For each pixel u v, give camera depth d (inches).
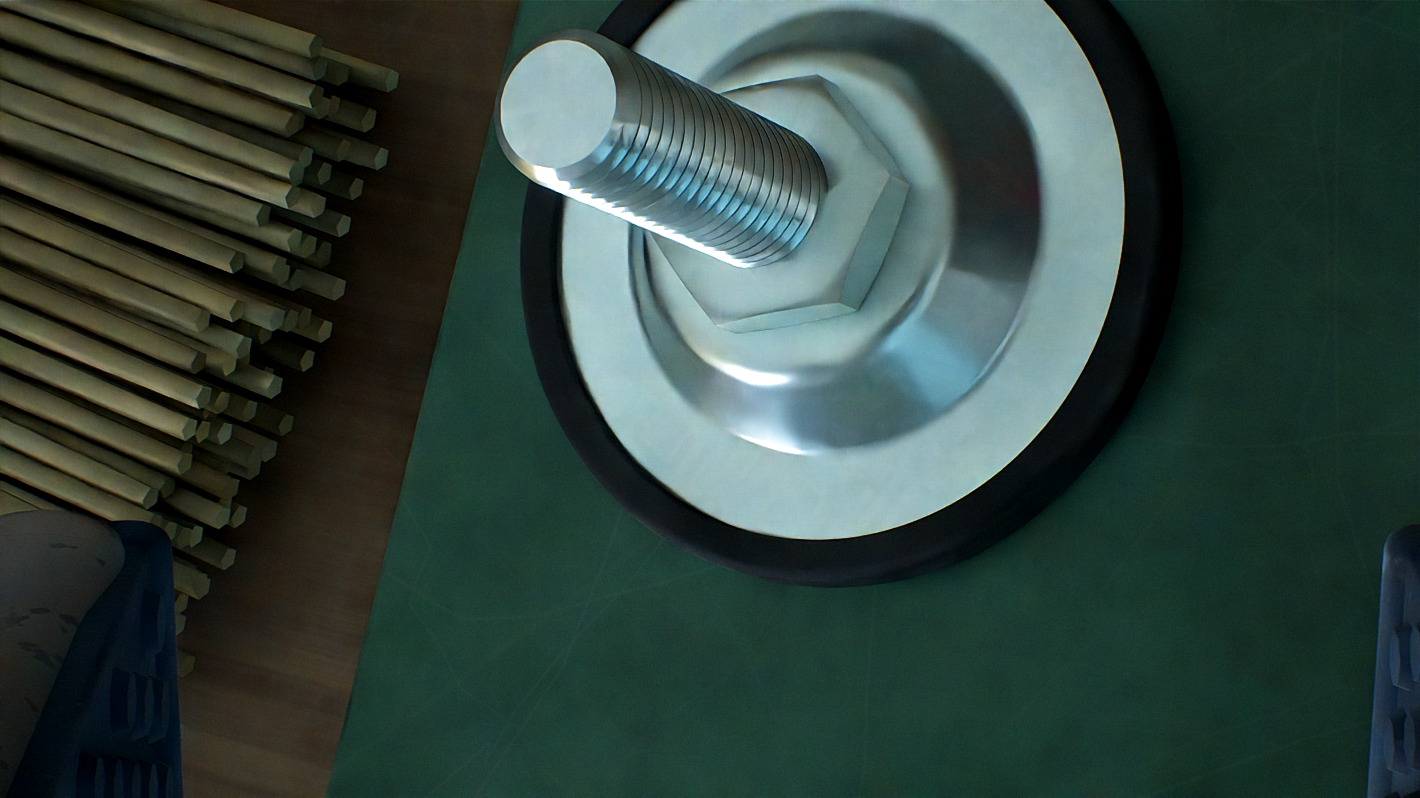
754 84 10.99
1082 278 10.79
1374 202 10.62
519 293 11.69
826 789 11.05
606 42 9.67
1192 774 10.60
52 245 11.94
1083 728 10.75
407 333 12.03
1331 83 10.72
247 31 11.73
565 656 11.45
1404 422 10.50
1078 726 10.76
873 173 10.58
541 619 11.50
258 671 12.07
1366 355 10.57
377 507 11.98
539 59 9.69
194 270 11.94
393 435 12.00
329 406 12.11
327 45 12.30
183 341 11.79
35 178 11.95
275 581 12.10
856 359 10.76
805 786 11.07
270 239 11.71
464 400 11.72
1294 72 10.77
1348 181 10.66
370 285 12.11
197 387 11.60
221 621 12.16
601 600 11.43
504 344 11.69
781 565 11.01
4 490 11.96
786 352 10.83
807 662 11.13
